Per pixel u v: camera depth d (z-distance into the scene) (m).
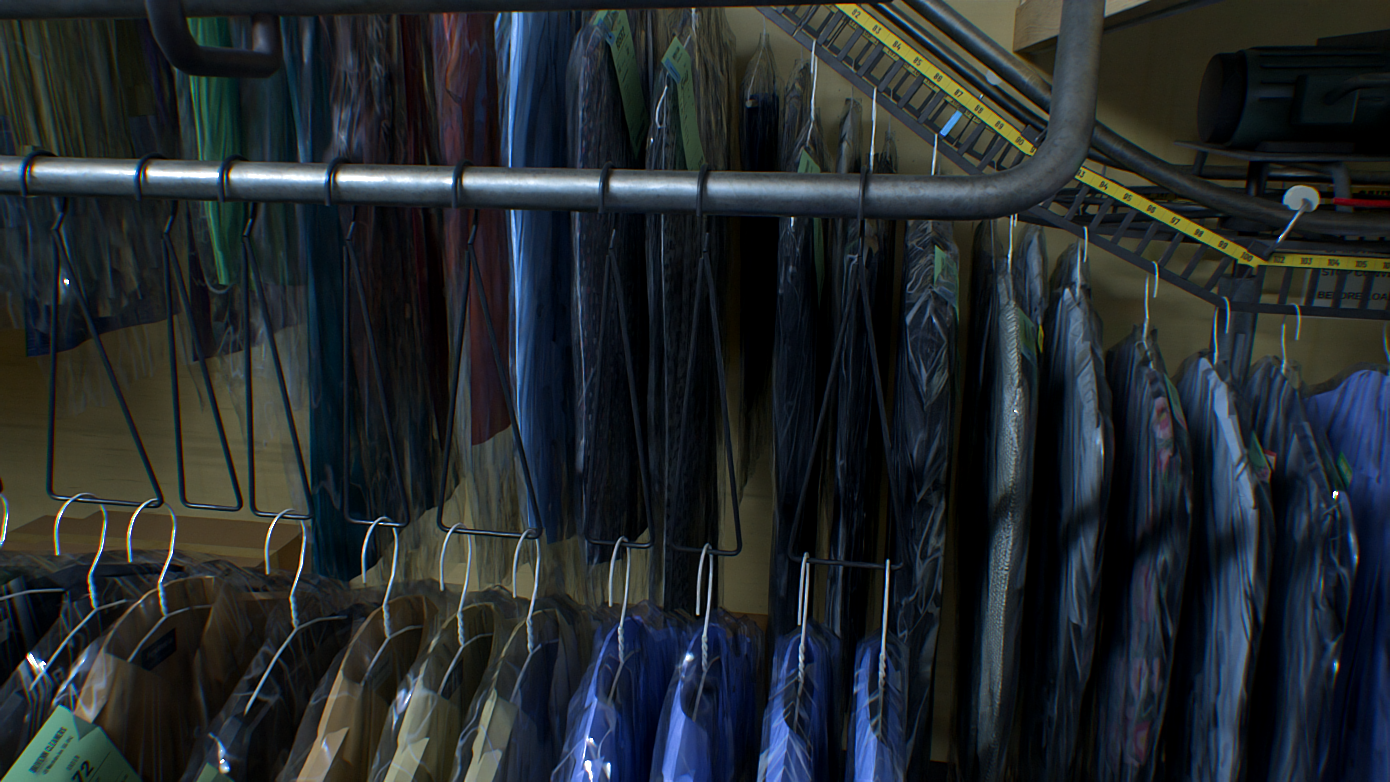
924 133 1.263
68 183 0.723
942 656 2.729
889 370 2.544
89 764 0.736
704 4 0.366
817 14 2.350
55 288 0.764
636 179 0.649
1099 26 0.668
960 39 1.219
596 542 0.741
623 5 0.365
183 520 2.895
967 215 0.618
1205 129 1.405
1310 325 2.335
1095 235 1.258
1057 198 1.770
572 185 0.655
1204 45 2.222
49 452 0.808
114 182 0.715
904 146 2.393
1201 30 2.215
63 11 0.360
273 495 2.988
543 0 0.360
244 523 2.875
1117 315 2.407
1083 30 0.661
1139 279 2.376
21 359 3.021
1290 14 2.177
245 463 2.975
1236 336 1.600
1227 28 2.205
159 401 2.972
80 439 3.060
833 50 2.013
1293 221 1.195
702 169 0.639
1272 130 1.356
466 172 0.671
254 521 2.889
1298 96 1.314
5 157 0.736
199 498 3.039
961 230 2.420
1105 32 1.416
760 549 2.743
